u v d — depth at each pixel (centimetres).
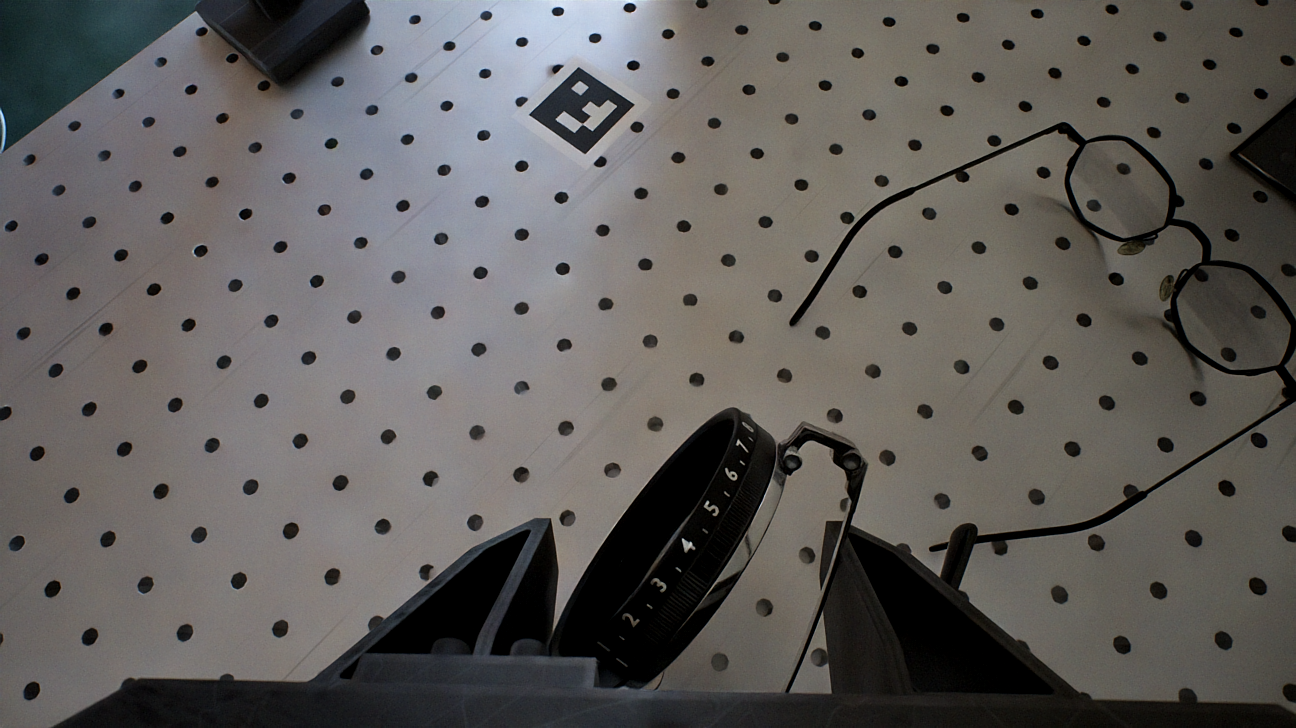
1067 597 27.2
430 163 34.4
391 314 31.9
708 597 10.3
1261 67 34.7
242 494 29.4
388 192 33.9
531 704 6.4
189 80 36.4
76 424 30.6
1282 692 25.9
